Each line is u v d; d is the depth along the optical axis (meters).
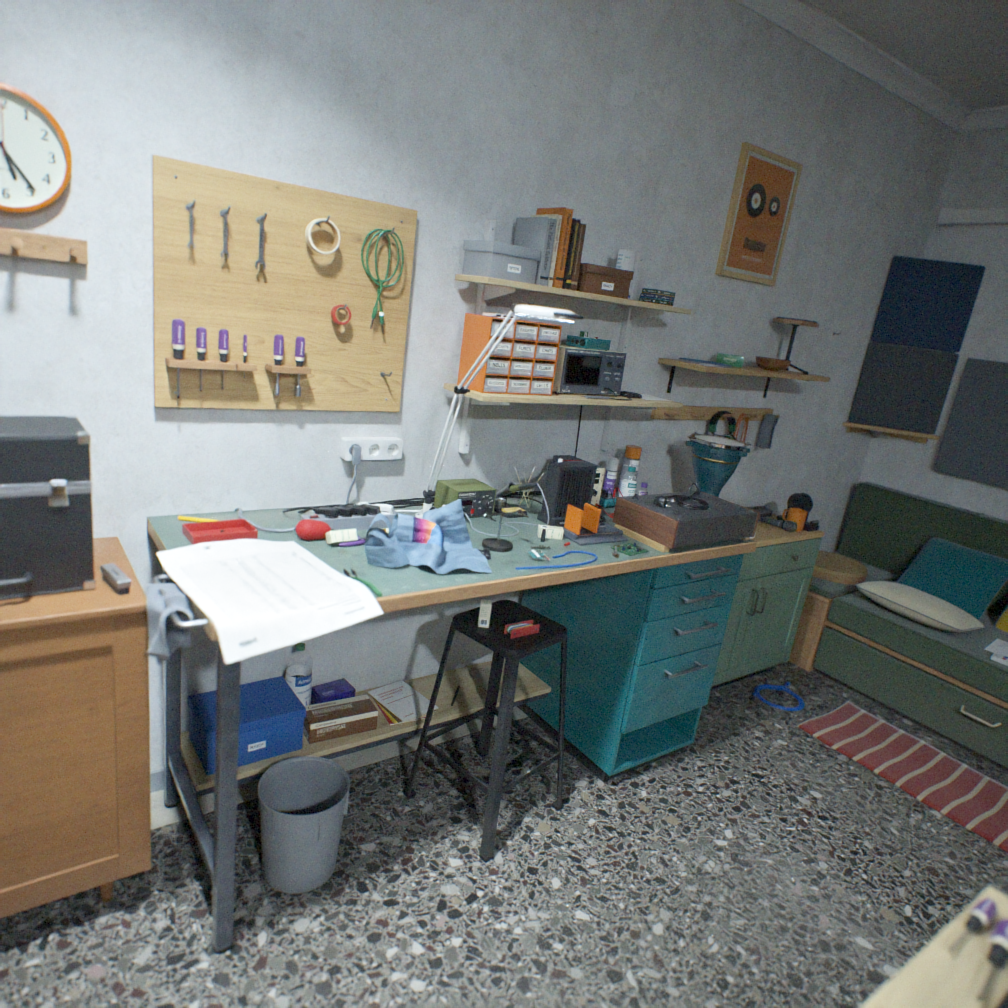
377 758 2.447
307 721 2.154
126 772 1.627
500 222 2.259
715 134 2.676
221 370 1.877
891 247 3.608
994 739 2.881
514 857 2.093
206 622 1.410
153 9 1.585
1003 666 2.876
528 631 2.062
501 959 1.763
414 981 1.677
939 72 3.118
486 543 1.999
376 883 1.937
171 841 1.984
